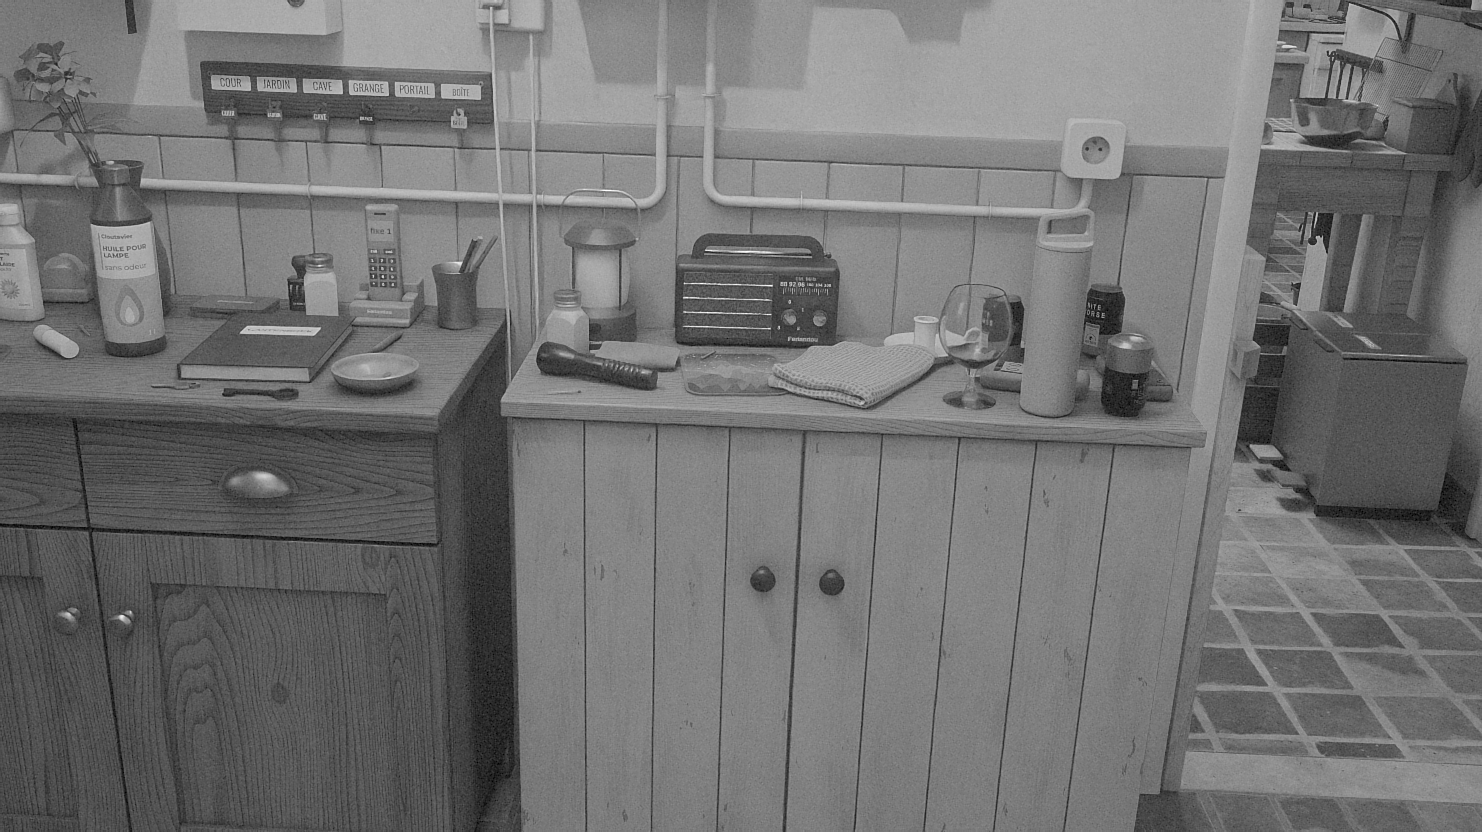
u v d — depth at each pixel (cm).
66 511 185.5
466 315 208.8
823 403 189.6
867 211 212.9
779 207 213.1
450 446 188.5
